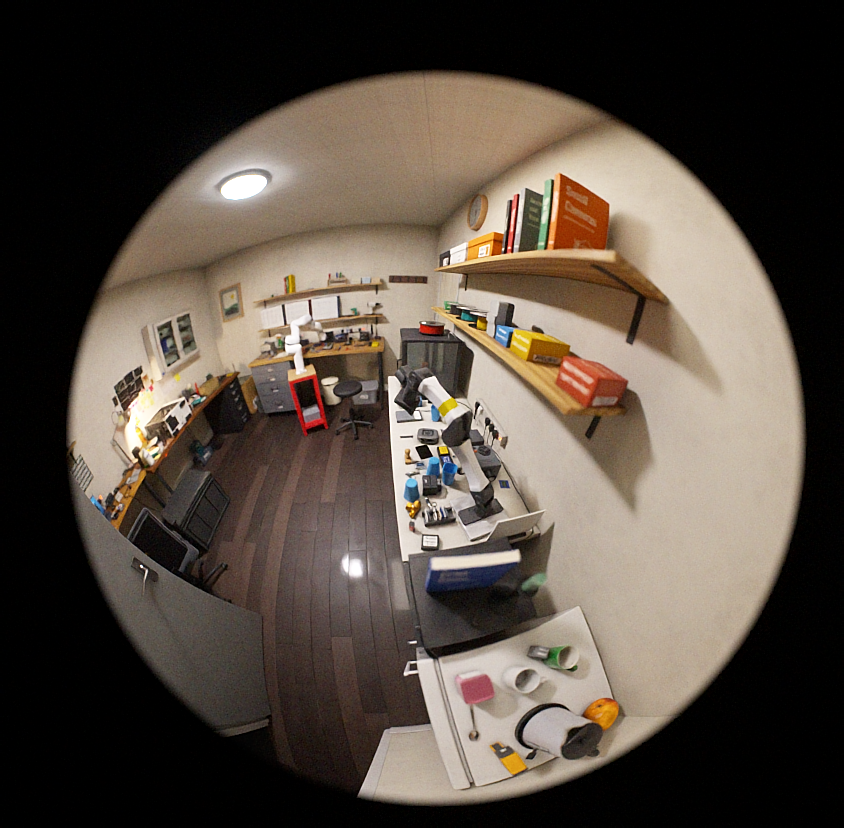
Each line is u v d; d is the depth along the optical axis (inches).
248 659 19.58
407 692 27.01
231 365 93.20
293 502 65.47
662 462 13.40
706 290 5.30
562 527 28.13
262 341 92.25
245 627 25.38
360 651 34.23
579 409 15.76
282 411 103.47
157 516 36.65
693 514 9.36
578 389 16.37
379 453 89.03
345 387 86.01
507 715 9.77
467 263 30.99
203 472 48.16
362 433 98.08
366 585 48.78
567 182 8.50
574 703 9.01
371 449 90.44
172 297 35.93
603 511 20.80
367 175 26.12
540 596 31.25
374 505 69.66
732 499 5.57
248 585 39.30
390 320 105.25
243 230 35.24
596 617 17.91
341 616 40.70
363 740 13.49
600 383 14.64
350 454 86.98
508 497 39.11
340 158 16.45
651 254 9.01
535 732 6.01
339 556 54.10
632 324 14.56
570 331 23.99
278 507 62.64
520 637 18.18
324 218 51.92
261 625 31.38
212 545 43.82
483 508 32.21
